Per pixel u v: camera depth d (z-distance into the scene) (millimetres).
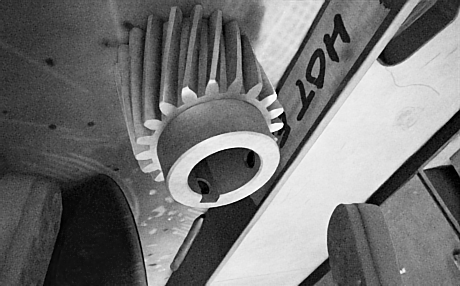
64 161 164
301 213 2143
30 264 89
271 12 139
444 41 1414
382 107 1611
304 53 152
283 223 2171
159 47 123
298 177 1838
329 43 140
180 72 119
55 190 105
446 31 1376
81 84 138
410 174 2043
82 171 172
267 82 127
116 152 169
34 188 97
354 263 104
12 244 87
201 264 239
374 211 112
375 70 1421
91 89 141
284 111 164
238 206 199
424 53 1431
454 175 2016
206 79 114
